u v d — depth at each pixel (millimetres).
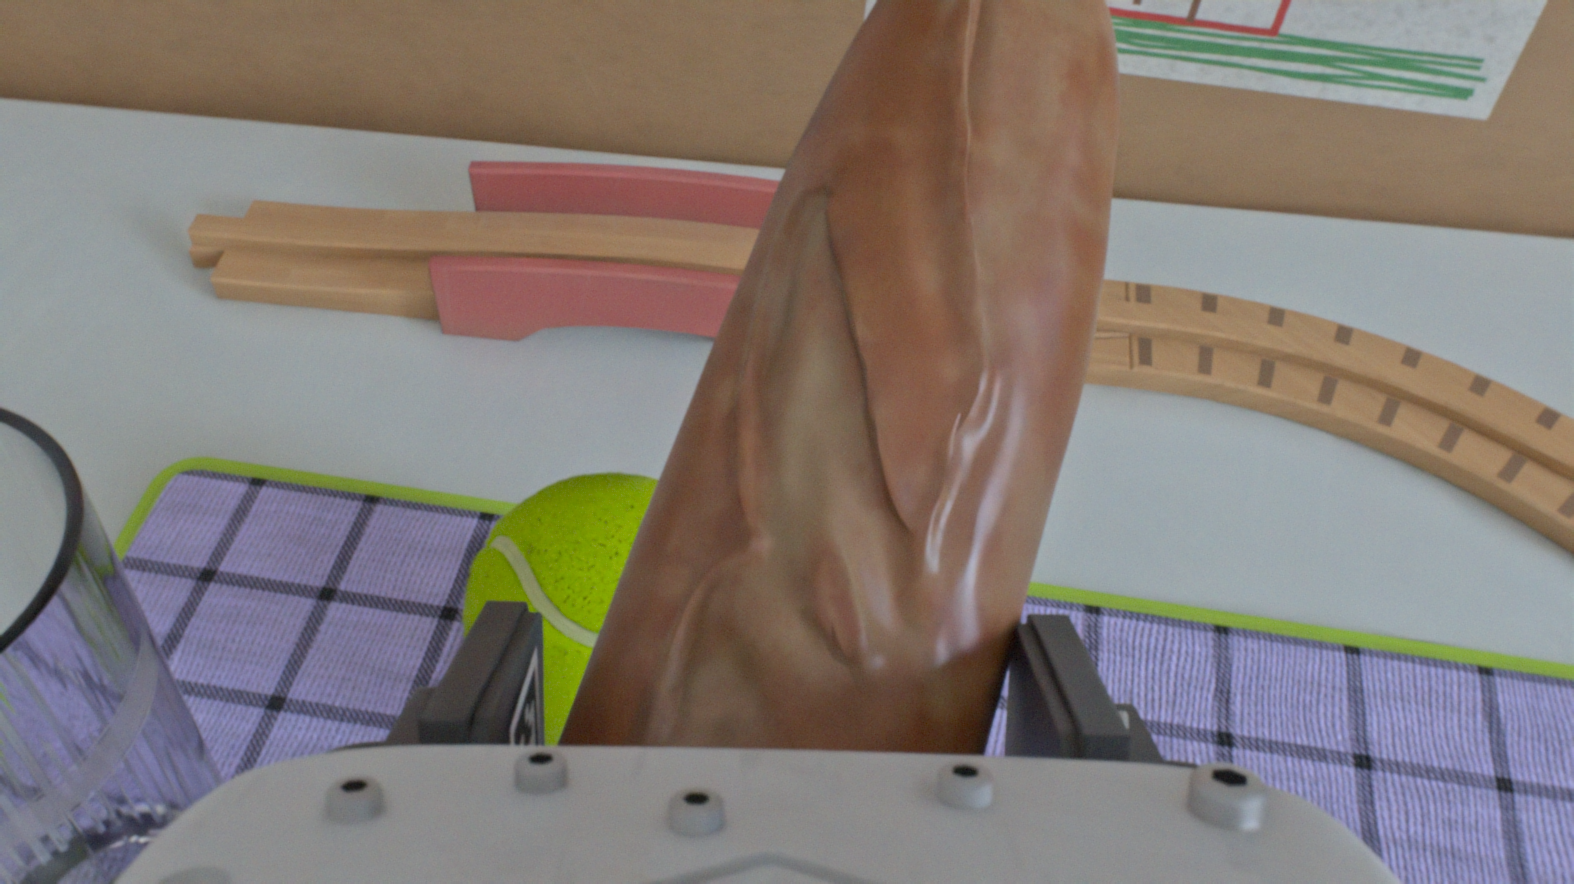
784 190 203
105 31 538
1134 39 488
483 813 114
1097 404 449
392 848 110
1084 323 196
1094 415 446
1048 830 114
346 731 368
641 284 438
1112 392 452
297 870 107
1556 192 511
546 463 430
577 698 192
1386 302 481
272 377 452
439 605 393
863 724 179
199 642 385
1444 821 355
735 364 193
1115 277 487
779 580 180
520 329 458
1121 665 383
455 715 160
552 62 523
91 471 426
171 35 535
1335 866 112
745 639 179
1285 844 114
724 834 111
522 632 187
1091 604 396
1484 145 501
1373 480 430
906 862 108
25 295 475
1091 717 163
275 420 440
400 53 529
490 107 541
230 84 548
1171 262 493
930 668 181
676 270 438
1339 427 438
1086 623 392
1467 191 515
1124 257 494
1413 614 399
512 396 448
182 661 381
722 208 473
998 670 189
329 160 523
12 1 533
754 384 190
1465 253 498
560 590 319
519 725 179
